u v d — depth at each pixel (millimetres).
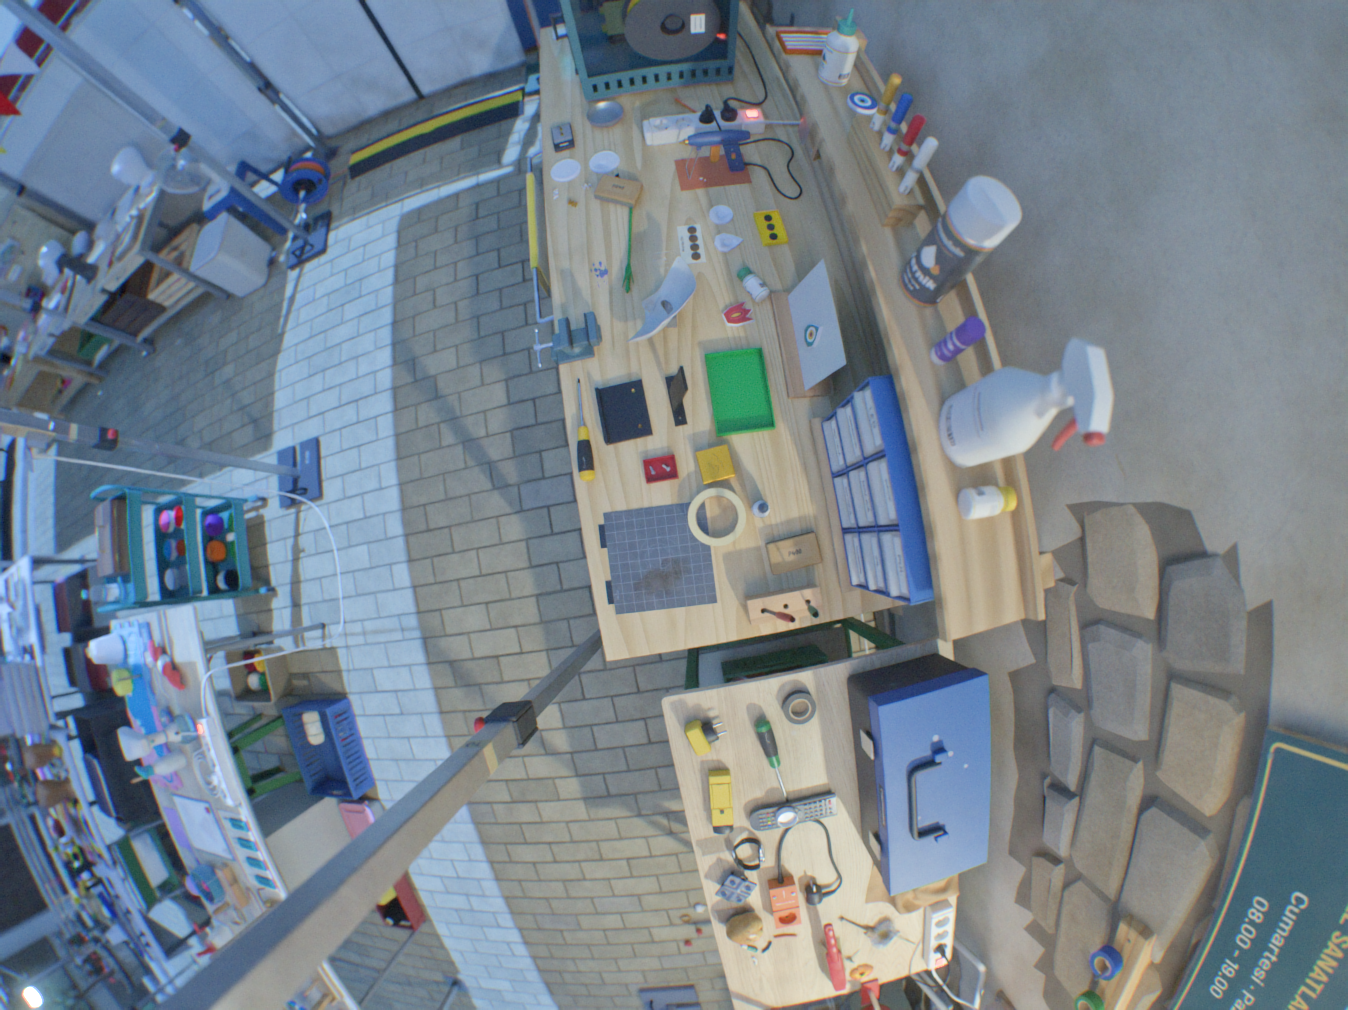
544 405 1704
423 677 1673
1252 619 299
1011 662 825
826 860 870
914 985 1344
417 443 1701
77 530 1684
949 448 535
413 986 1614
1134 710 486
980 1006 809
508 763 1663
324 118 1482
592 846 1653
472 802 1661
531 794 1659
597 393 895
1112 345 460
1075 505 597
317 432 1702
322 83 1262
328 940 200
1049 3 274
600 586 908
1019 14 330
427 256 1726
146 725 899
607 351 922
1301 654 222
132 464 1699
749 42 954
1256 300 231
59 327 1010
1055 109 381
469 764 498
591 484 913
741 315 917
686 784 876
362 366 1710
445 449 1700
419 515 1692
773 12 1100
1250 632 301
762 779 876
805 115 580
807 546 887
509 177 1743
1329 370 167
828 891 852
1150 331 390
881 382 603
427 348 1712
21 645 906
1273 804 209
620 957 1637
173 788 897
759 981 857
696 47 743
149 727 900
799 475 915
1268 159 145
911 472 599
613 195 905
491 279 1721
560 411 1704
